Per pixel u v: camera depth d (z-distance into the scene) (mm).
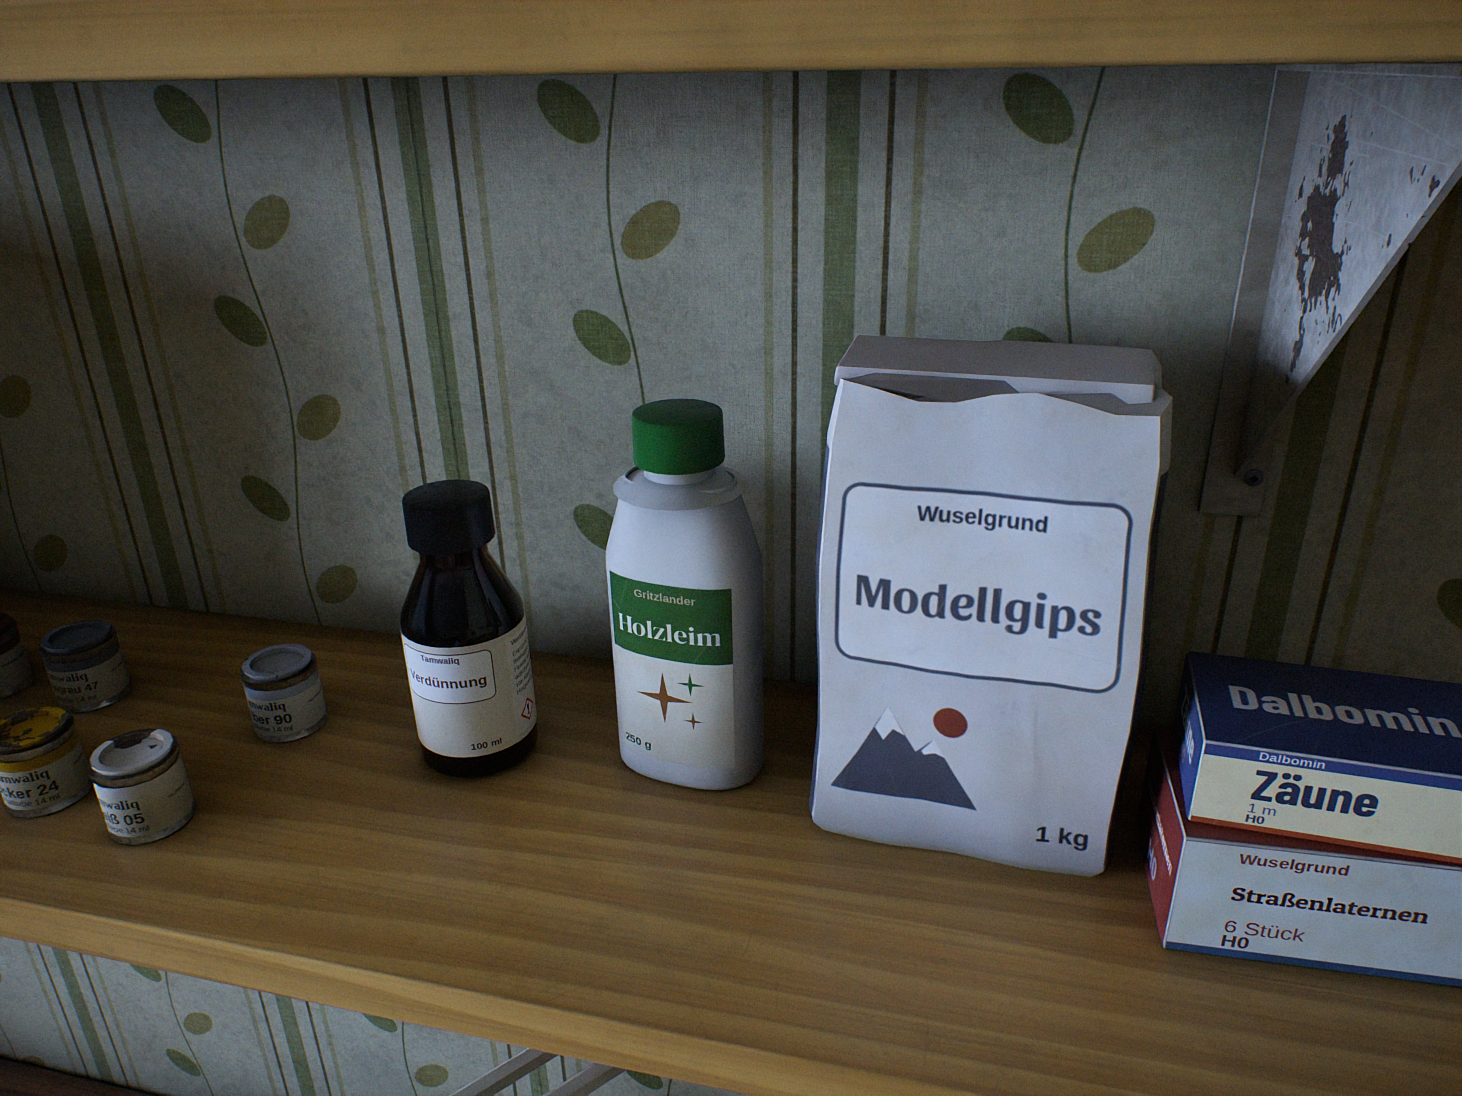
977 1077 298
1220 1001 321
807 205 401
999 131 375
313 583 537
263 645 528
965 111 375
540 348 453
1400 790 305
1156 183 369
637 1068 323
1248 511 405
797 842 389
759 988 328
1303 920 325
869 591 346
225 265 474
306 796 417
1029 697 344
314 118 435
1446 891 311
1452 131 224
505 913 358
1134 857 379
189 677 501
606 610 500
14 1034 783
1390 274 363
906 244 398
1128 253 381
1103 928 348
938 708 354
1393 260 254
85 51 231
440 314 458
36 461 549
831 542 344
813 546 459
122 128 459
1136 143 366
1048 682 341
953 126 378
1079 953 339
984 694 347
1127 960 336
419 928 353
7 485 561
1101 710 339
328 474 507
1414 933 319
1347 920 322
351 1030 681
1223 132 358
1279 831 320
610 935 348
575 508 481
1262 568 415
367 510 510
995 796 362
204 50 224
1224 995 323
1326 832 316
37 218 488
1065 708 342
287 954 343
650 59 203
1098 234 381
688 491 368
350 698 482
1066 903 359
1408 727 320
